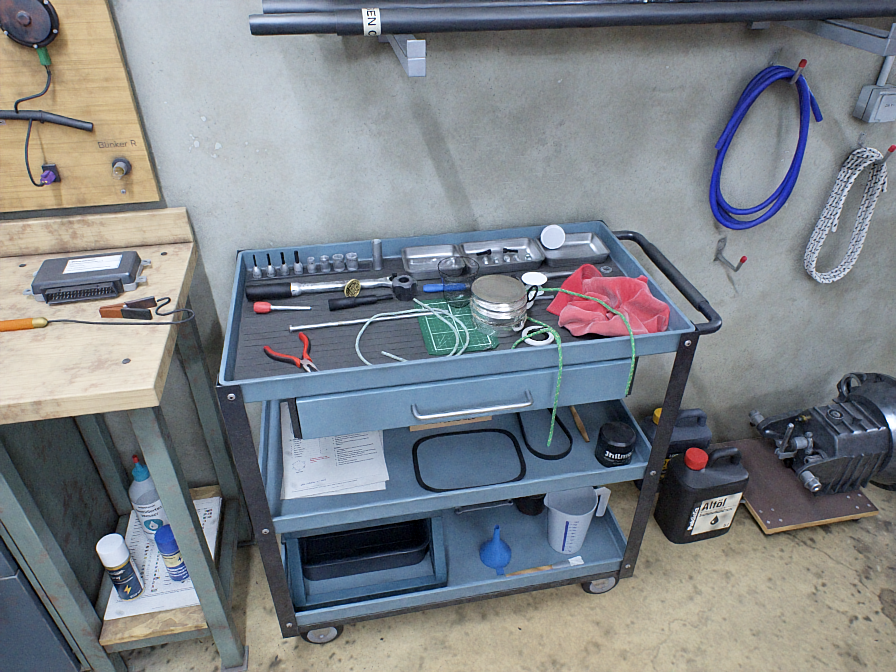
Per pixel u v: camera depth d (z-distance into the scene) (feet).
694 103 4.540
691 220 5.101
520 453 4.570
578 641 5.053
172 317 3.580
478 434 4.737
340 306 4.064
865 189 5.123
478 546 5.165
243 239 4.478
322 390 3.435
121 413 5.115
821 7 3.565
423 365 3.469
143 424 3.408
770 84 4.381
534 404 3.778
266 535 3.968
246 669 4.846
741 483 5.453
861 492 5.953
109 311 3.527
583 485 4.316
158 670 4.855
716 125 4.670
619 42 4.198
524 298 3.837
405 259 4.455
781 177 5.031
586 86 4.323
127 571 4.444
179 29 3.682
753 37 4.349
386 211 4.562
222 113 3.983
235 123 4.031
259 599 5.335
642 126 4.564
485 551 5.015
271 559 4.105
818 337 6.143
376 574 4.954
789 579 5.507
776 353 6.158
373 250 4.428
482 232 4.701
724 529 5.808
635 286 3.953
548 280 4.406
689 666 4.897
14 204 3.920
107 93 3.672
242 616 5.212
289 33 3.145
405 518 4.636
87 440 4.810
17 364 3.221
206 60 3.799
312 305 4.133
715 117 4.632
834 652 4.990
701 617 5.221
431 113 4.228
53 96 3.629
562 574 4.879
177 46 3.729
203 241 4.431
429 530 5.190
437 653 4.971
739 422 6.642
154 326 3.496
